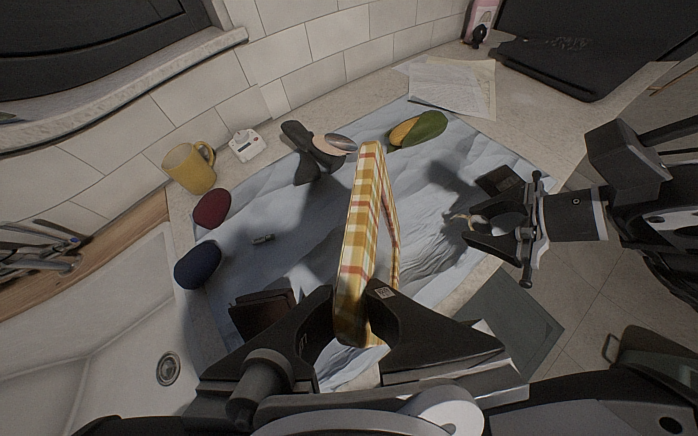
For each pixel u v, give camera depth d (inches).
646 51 19.33
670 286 6.36
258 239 14.30
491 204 11.16
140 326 21.34
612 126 5.20
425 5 22.34
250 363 2.16
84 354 19.53
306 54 19.35
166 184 19.61
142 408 16.91
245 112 19.81
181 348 19.77
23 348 15.39
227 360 2.74
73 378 18.41
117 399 17.52
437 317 3.20
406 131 15.90
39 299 14.40
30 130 10.69
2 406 15.85
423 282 11.92
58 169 12.72
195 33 16.74
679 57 20.97
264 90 19.46
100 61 14.21
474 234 10.71
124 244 16.28
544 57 20.55
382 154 7.63
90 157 13.45
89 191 14.72
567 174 14.46
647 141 4.82
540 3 25.56
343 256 4.83
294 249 14.06
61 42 13.12
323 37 19.04
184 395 17.30
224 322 11.95
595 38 23.59
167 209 17.78
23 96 13.50
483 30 24.69
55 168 12.60
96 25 13.36
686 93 30.91
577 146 15.82
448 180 15.44
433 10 23.48
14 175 11.90
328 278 12.79
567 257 42.64
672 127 4.62
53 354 17.32
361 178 5.91
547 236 7.92
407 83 23.25
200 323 12.12
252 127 21.36
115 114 12.94
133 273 17.43
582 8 23.20
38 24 12.50
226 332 11.62
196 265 12.34
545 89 20.68
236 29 14.02
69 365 18.64
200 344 11.44
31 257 13.52
